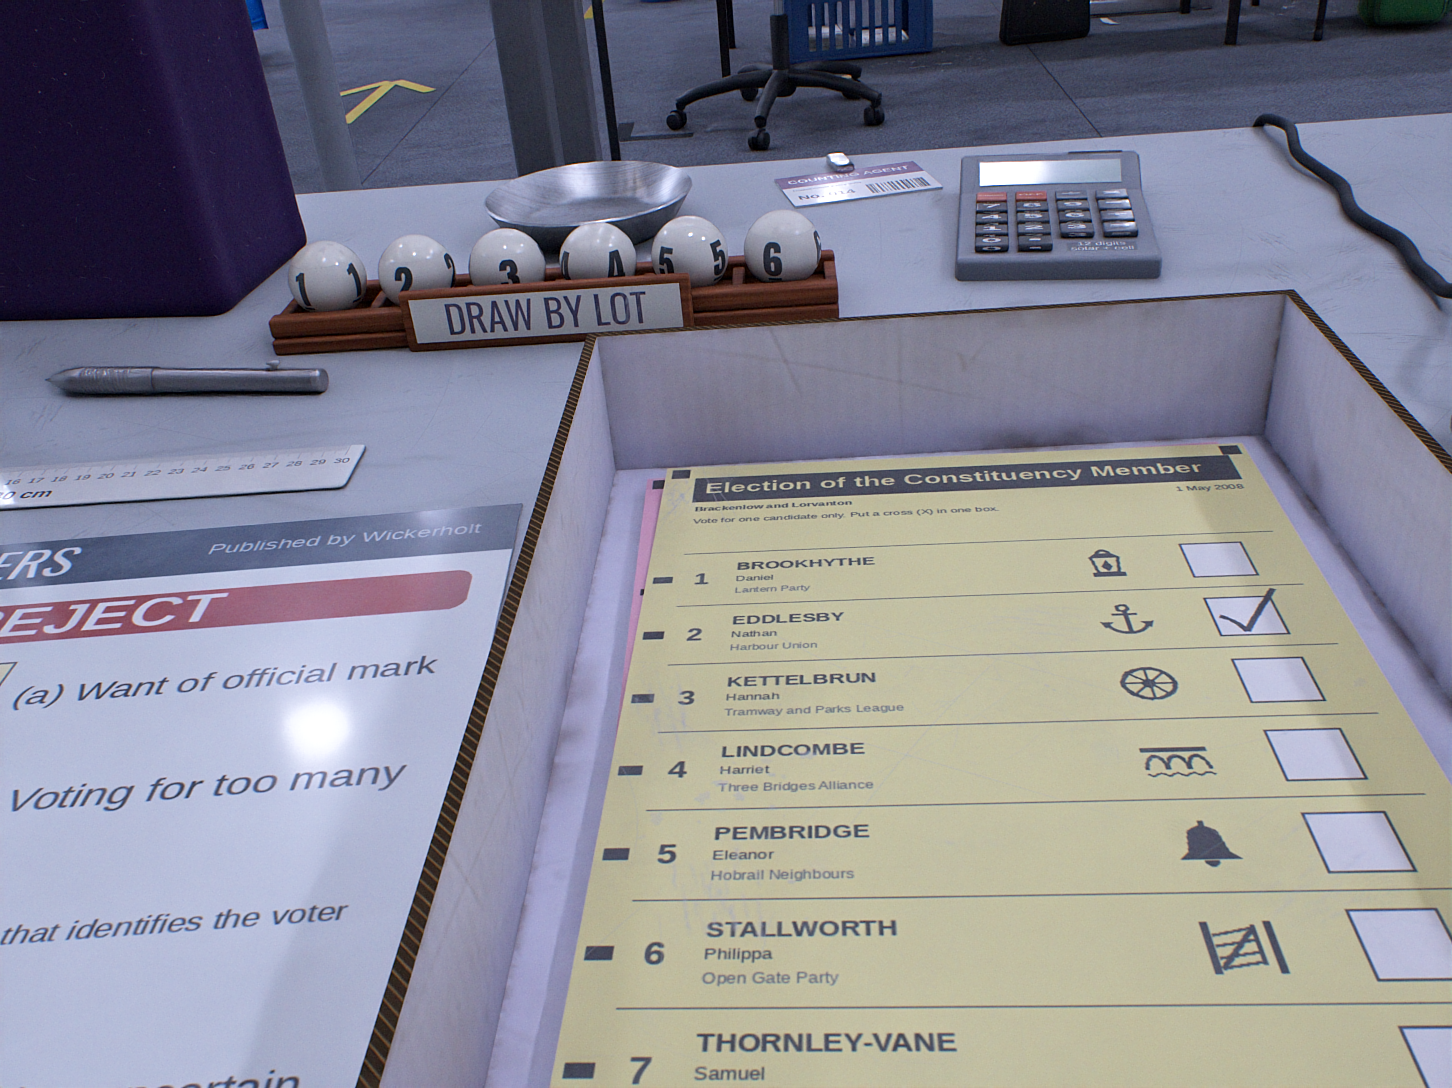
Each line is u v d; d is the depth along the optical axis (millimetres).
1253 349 472
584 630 416
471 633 424
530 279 634
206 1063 289
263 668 416
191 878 339
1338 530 425
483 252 629
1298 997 270
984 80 4030
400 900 326
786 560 427
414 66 4924
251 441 563
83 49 631
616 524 471
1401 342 557
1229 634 375
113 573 475
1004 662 372
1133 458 466
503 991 295
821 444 497
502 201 782
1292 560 404
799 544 435
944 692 363
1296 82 3718
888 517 445
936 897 300
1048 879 302
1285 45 4112
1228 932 285
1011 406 487
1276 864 300
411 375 611
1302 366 449
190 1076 287
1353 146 797
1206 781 325
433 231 797
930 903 299
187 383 606
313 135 2211
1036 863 306
